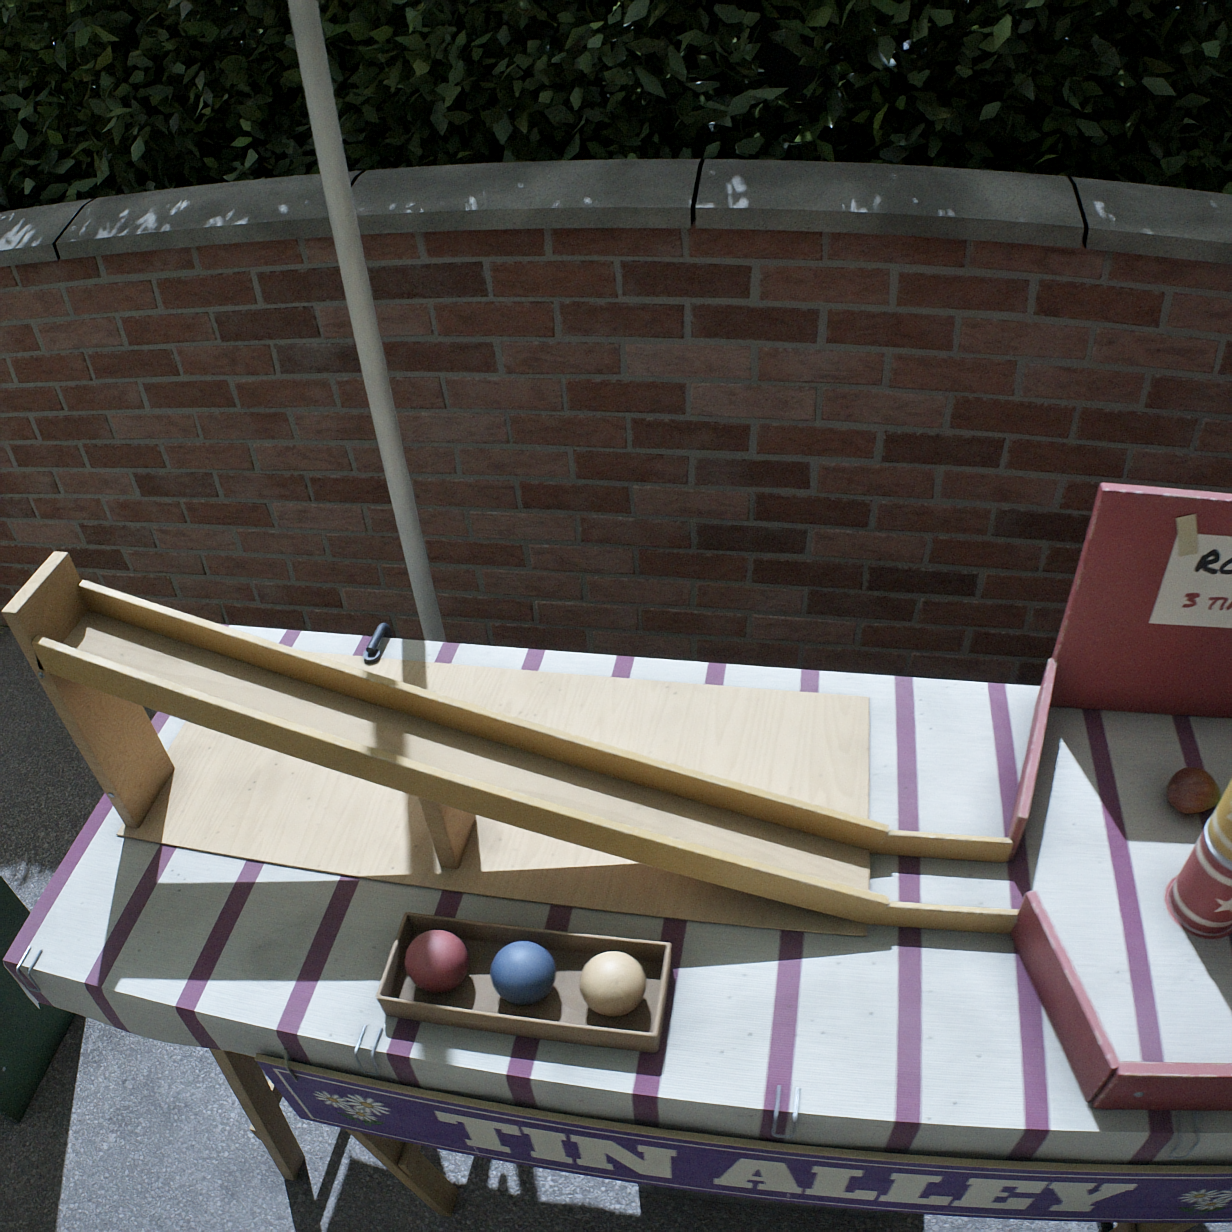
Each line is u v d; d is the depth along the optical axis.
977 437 1.695
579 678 1.191
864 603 1.984
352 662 1.238
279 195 1.670
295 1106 0.959
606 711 1.147
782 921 0.921
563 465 1.900
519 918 0.947
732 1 1.678
